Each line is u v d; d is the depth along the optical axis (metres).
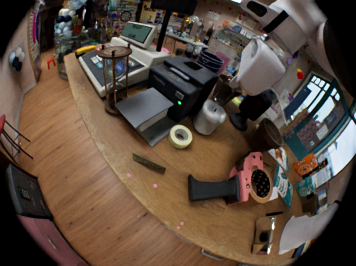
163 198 0.190
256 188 0.245
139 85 0.374
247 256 0.099
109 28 2.051
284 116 2.082
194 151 0.276
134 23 0.342
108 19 1.765
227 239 0.144
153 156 0.241
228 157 0.291
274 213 0.163
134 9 2.055
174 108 0.285
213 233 0.155
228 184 0.197
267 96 0.269
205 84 0.265
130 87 0.351
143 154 0.237
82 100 0.270
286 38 0.079
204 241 0.141
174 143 0.259
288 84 3.002
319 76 1.315
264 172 0.213
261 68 0.108
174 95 0.264
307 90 1.377
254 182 0.241
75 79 0.314
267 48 0.093
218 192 0.183
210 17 3.678
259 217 0.184
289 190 0.237
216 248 0.128
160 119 0.306
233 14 2.984
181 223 0.163
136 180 0.198
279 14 0.058
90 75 0.291
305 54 1.743
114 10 1.699
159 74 0.262
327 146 0.726
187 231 0.154
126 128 0.263
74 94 0.273
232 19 3.170
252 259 0.085
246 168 0.210
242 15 2.769
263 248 0.086
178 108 0.276
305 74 2.167
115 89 0.216
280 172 0.288
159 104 0.263
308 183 0.200
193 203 0.196
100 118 0.257
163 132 0.283
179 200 0.194
